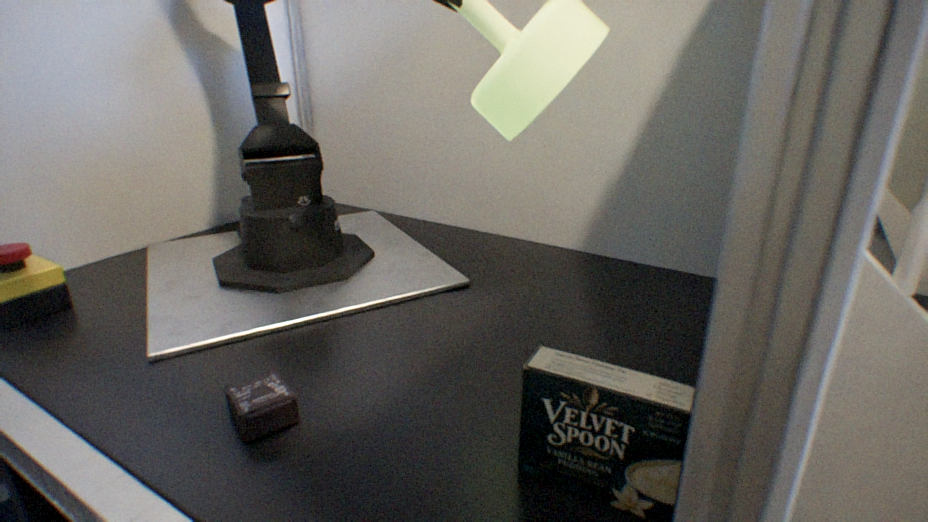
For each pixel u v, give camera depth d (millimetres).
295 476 382
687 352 538
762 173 111
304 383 488
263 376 453
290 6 938
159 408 454
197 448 409
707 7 622
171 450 407
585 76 722
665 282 698
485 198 869
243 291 652
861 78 98
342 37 924
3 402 467
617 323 594
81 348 545
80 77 707
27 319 596
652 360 524
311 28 955
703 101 655
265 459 398
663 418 319
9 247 597
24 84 659
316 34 953
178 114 826
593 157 751
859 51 97
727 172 665
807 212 109
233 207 938
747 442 131
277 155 710
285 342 556
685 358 527
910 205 1435
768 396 125
